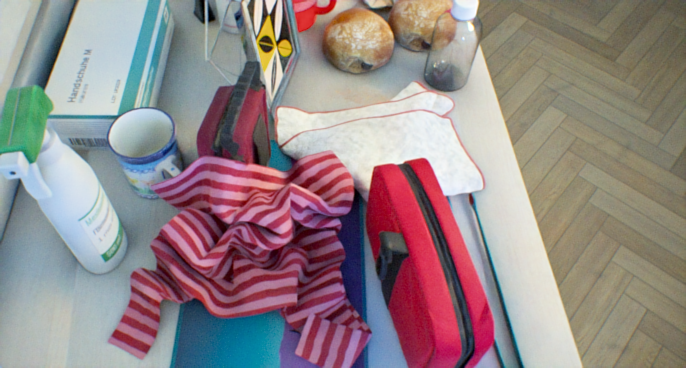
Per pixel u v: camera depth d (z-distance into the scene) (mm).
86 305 606
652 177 1798
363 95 784
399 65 820
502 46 2150
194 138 740
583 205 1737
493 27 2213
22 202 682
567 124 1926
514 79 2049
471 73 811
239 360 571
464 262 486
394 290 546
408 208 516
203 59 826
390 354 577
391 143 685
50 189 503
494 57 2115
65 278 625
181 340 582
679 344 1487
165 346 581
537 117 1944
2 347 580
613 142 1881
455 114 765
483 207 679
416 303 486
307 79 803
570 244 1658
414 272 489
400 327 546
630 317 1530
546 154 1851
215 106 602
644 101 1988
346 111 759
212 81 800
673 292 1572
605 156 1847
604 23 2228
